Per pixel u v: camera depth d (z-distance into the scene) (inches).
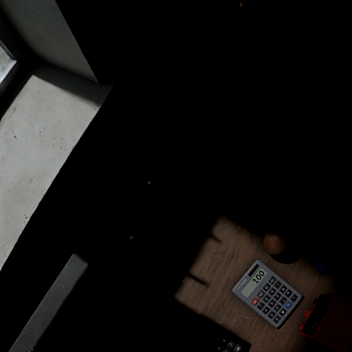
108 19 23.64
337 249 34.41
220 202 37.26
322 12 35.12
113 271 25.63
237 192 36.94
